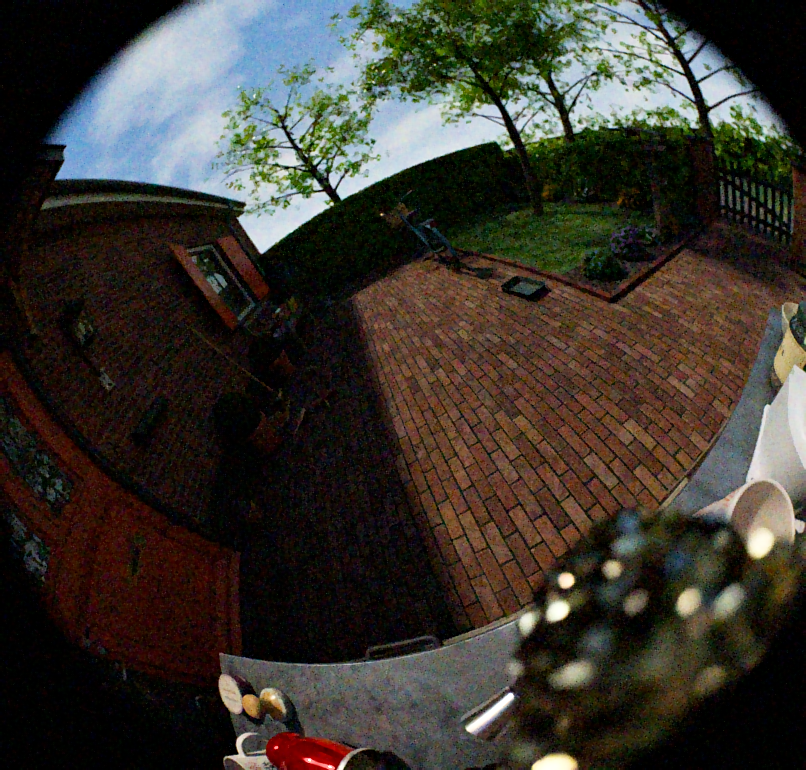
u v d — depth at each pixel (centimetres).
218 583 97.0
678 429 76.8
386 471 141.4
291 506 150.5
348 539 117.6
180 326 178.6
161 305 156.5
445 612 74.3
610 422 100.2
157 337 143.4
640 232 172.0
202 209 257.8
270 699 9.5
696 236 146.9
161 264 164.8
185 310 192.5
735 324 78.0
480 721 6.2
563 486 92.9
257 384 277.9
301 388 268.4
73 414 47.5
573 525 79.3
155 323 144.3
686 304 112.4
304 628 81.8
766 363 12.6
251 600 99.7
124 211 96.4
